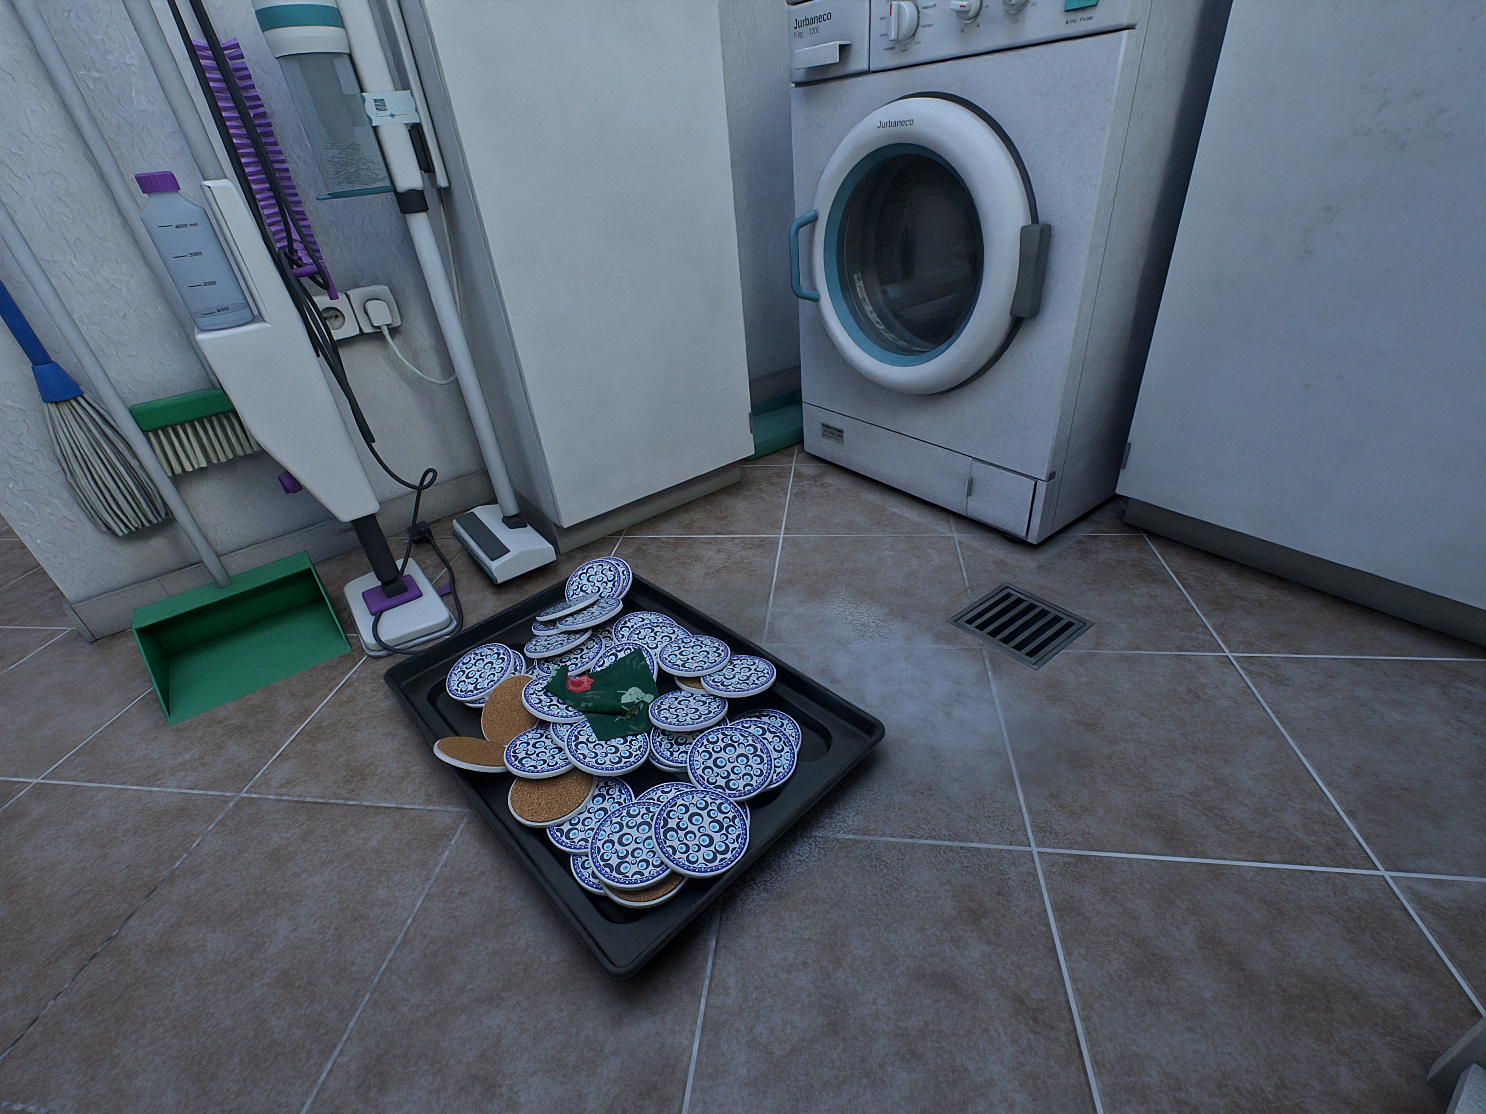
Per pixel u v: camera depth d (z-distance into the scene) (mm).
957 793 756
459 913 687
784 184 1664
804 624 1037
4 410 1007
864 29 1018
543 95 914
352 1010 616
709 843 668
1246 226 852
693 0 983
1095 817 715
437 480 1433
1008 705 860
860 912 652
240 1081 576
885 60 1012
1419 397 785
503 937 662
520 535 1221
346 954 661
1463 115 679
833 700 833
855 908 655
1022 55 861
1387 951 582
